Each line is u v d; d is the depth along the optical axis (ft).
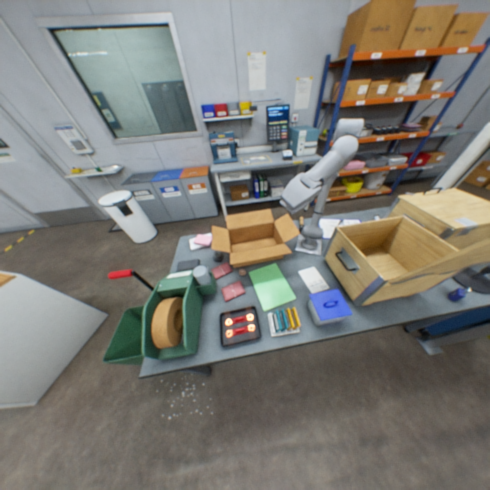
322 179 1.510
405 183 10.216
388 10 4.418
